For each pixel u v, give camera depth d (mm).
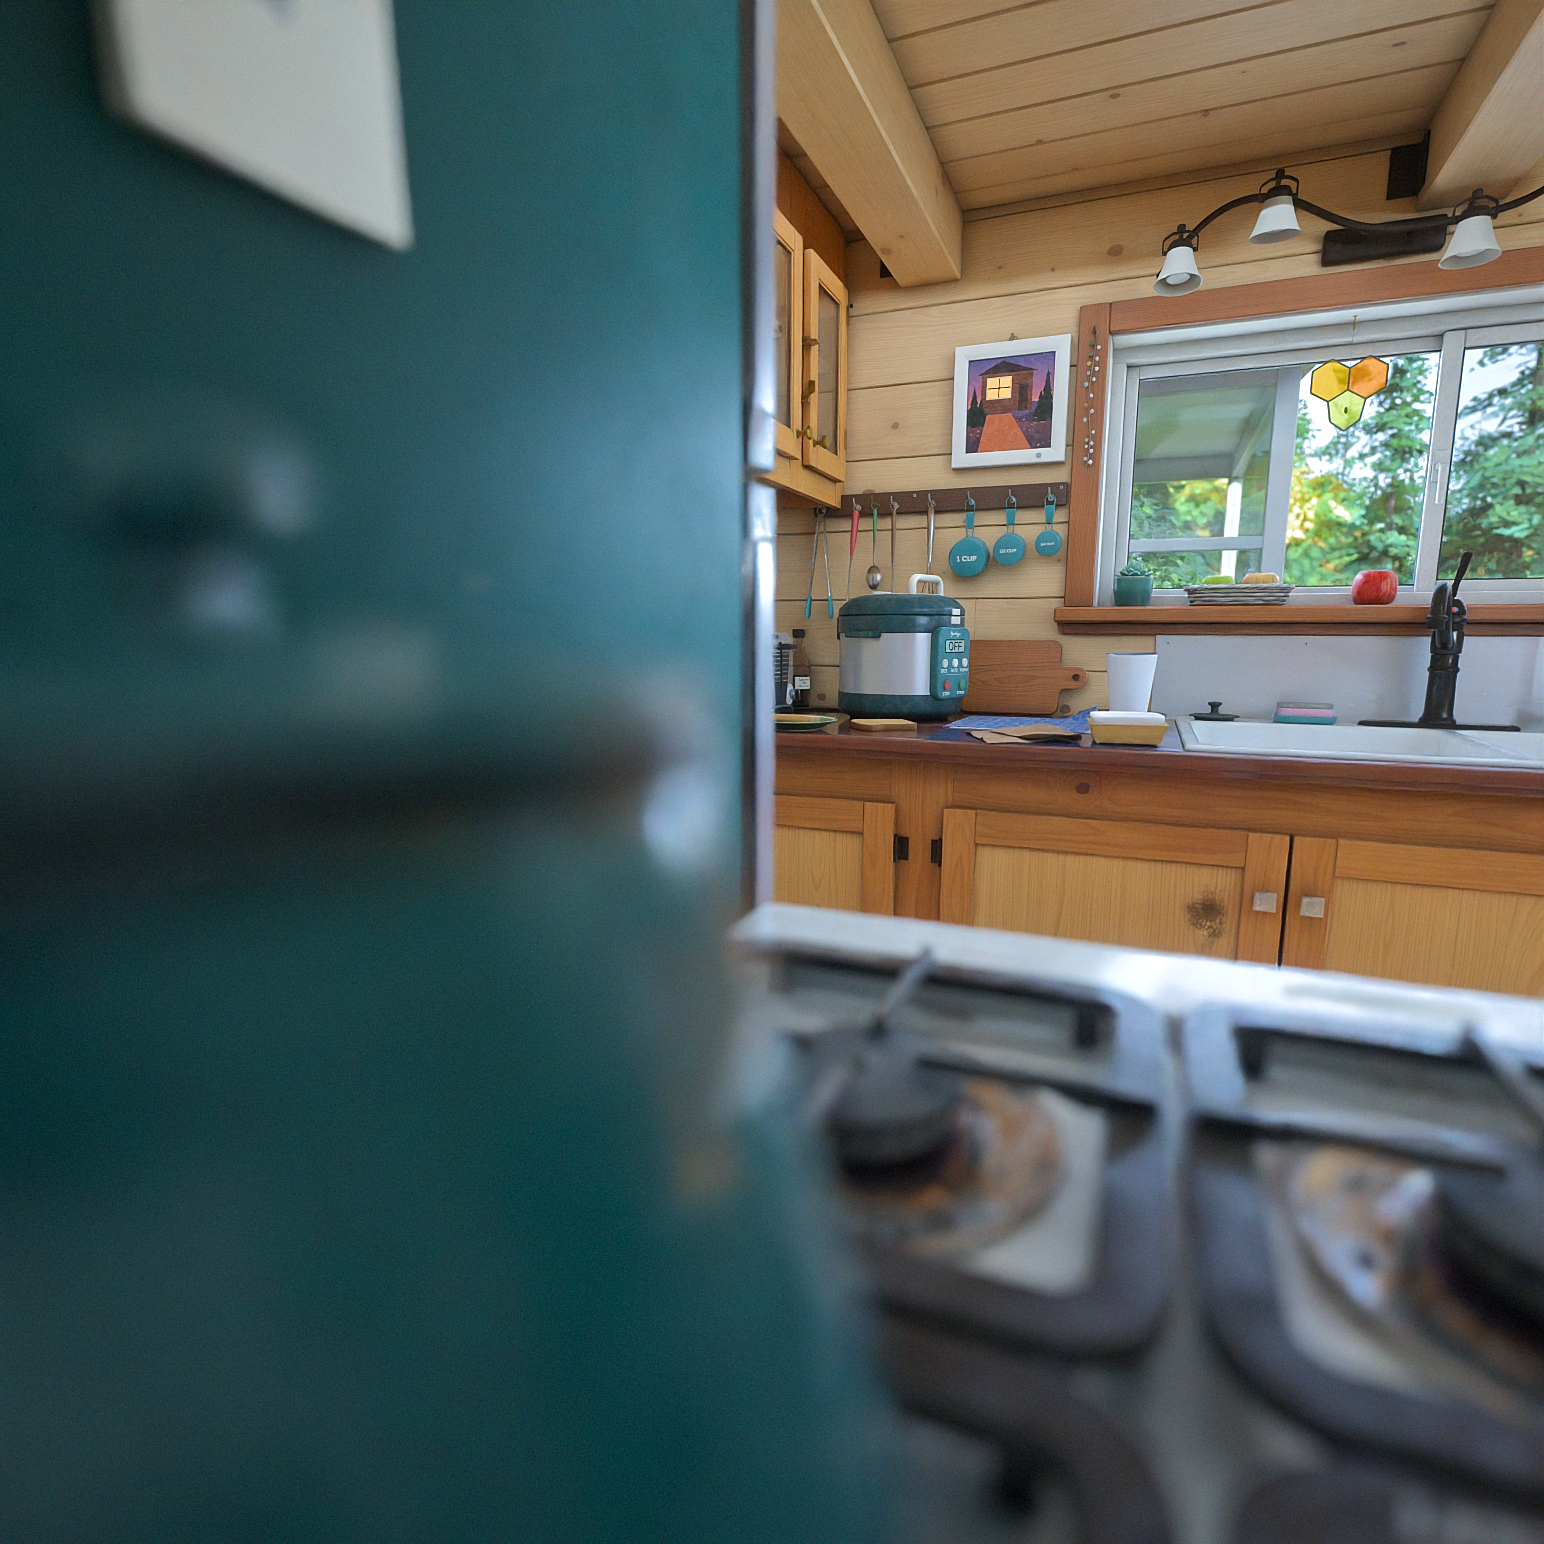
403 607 320
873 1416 107
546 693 74
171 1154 53
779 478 1772
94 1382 51
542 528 389
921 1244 285
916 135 1567
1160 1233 253
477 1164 65
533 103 366
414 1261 61
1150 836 1431
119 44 217
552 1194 68
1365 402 1757
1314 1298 268
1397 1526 170
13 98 203
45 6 208
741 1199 86
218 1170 55
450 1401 61
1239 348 1864
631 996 77
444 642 87
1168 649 1921
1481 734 1616
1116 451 1982
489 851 67
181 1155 54
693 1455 74
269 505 85
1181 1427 224
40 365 212
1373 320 1768
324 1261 58
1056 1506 203
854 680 1855
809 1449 88
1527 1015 426
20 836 128
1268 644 1847
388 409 308
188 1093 54
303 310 275
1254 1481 179
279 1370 56
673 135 468
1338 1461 183
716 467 538
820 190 1858
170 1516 52
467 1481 61
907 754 1541
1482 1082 383
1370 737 1681
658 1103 78
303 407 277
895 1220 301
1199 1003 439
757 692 618
